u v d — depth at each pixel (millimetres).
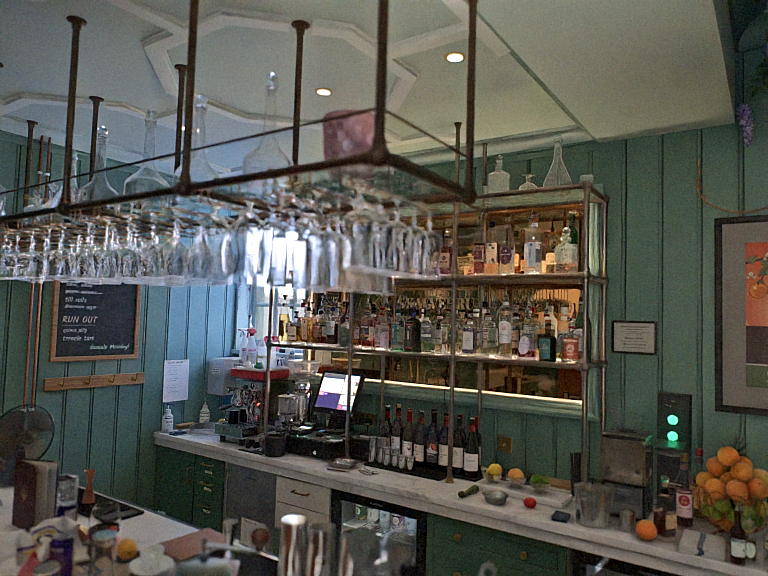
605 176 3038
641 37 1939
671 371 2800
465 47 2235
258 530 1277
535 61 2141
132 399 3881
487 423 3327
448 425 3164
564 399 3068
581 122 2768
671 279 2826
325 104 2877
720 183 2733
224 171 4185
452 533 2702
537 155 3250
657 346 2847
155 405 4026
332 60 2383
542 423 3144
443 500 2699
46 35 2243
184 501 3816
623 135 2937
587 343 2628
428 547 2762
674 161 2853
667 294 2832
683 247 2805
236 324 4599
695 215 2784
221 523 3610
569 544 2372
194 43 1697
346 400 3611
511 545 2537
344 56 2344
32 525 1859
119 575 1584
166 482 3937
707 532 2359
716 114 2612
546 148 3213
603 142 3055
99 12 2057
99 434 3689
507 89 2624
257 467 3425
